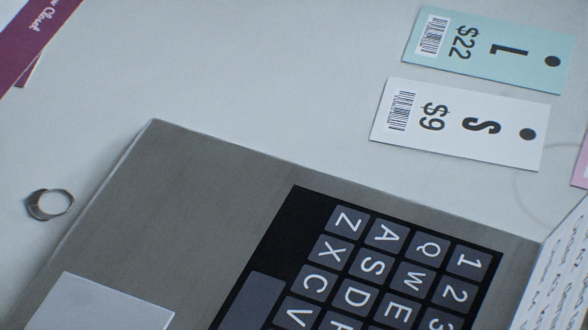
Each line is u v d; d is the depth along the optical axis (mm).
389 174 690
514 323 589
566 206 675
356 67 745
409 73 741
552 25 767
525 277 627
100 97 730
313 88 734
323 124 715
